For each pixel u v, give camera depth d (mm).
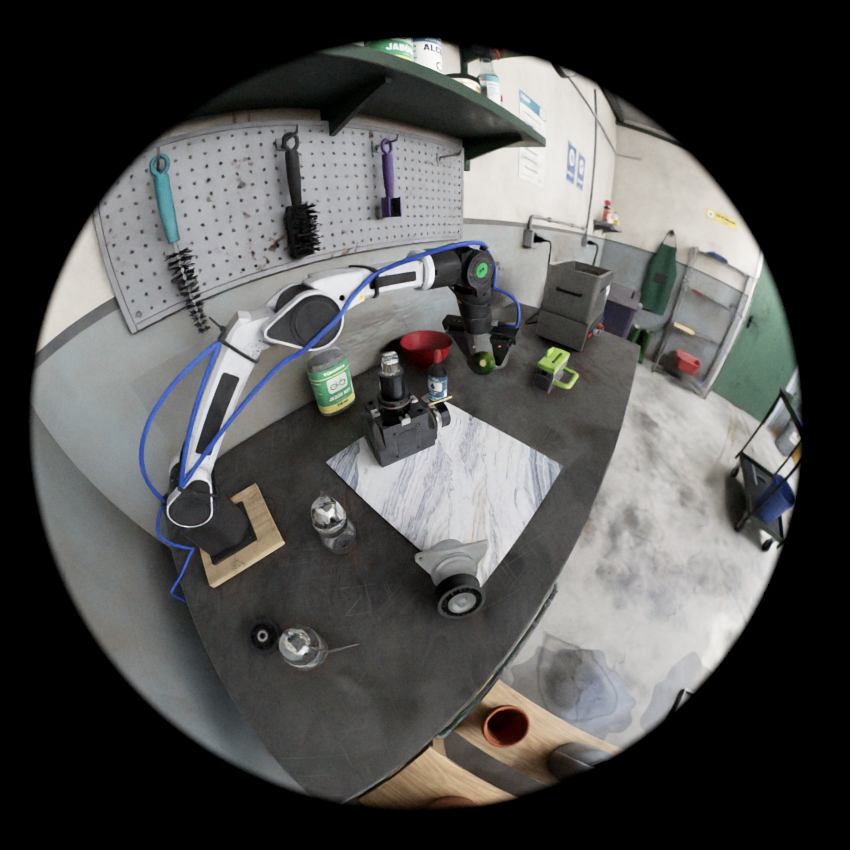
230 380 242
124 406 323
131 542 340
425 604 312
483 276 357
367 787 129
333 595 320
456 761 515
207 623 266
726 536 970
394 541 383
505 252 985
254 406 547
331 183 401
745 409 1823
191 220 271
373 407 460
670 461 1479
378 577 341
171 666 216
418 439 475
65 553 148
